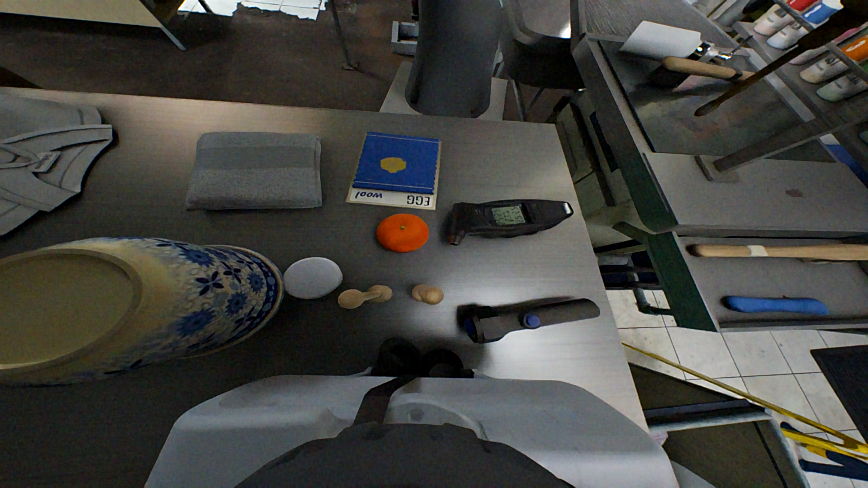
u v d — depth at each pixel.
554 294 0.218
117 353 0.091
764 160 0.296
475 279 0.216
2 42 1.401
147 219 0.207
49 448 0.146
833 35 0.165
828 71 0.342
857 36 0.342
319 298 0.196
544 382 0.127
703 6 2.375
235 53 1.568
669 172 0.270
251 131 0.256
